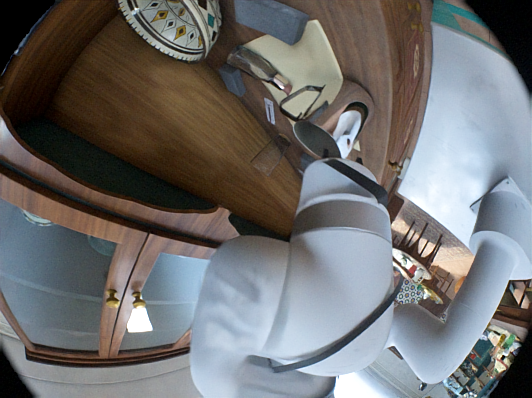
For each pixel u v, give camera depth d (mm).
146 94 297
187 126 430
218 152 552
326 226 88
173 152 449
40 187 80
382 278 66
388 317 58
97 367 225
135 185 307
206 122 460
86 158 208
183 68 311
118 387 442
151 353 470
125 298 252
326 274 71
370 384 1890
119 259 209
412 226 1723
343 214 86
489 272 54
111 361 296
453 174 142
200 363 64
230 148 572
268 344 58
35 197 71
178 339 552
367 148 283
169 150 437
